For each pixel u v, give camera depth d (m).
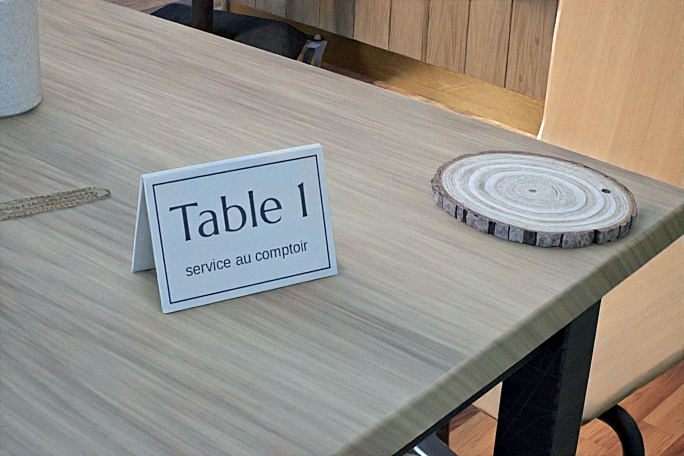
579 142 1.484
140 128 0.839
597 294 0.699
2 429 0.532
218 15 3.009
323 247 0.664
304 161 0.653
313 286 0.658
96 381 0.570
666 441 1.781
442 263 0.686
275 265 0.651
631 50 1.422
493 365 0.621
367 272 0.674
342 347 0.606
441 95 2.947
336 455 0.530
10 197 0.737
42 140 0.815
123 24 1.041
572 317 0.681
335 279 0.665
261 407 0.558
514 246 0.708
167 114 0.863
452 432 1.785
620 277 0.719
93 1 1.098
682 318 1.214
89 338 0.602
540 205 0.737
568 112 1.492
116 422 0.542
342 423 0.550
